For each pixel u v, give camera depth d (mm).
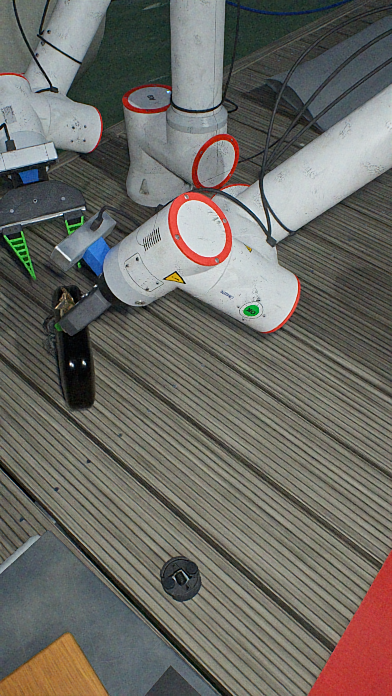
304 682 705
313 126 1528
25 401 991
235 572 795
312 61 1600
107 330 1090
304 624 763
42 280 1184
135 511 857
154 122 1182
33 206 893
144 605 771
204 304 1124
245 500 863
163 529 838
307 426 940
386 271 1171
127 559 811
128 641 540
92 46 2298
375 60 1605
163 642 539
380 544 812
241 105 1612
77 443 935
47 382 1017
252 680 709
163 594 779
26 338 1084
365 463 894
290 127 687
